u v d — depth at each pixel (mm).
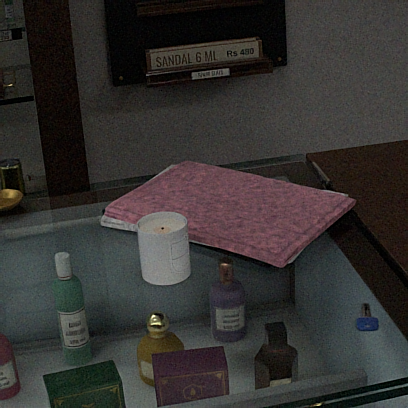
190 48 2079
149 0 2071
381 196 1166
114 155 2238
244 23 2147
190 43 2140
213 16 2123
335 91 2289
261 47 2113
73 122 1896
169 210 1111
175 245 976
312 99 2285
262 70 2095
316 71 2255
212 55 2097
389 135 2376
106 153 2231
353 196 1171
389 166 1252
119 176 2264
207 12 2116
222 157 2301
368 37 2245
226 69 2075
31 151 2182
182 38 2131
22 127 2151
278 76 2240
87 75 2137
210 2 2063
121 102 2183
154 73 2049
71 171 1942
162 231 992
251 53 2114
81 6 2063
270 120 2286
